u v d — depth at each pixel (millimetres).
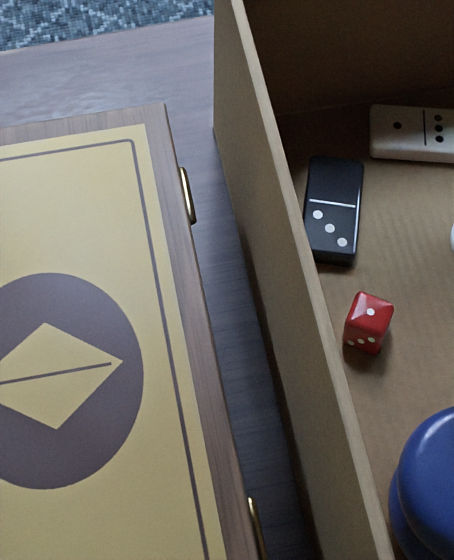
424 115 451
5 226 371
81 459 325
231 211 438
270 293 370
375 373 395
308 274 302
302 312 315
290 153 449
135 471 323
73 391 338
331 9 417
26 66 480
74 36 849
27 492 319
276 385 388
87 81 475
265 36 422
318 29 425
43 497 319
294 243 311
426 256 422
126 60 482
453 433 342
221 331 408
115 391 338
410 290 414
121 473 323
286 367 359
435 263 421
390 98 466
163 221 373
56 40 847
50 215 374
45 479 322
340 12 419
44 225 372
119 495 319
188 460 326
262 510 370
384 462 376
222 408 335
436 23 436
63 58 483
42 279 360
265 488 374
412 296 413
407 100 466
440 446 340
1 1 870
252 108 351
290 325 339
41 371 341
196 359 344
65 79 476
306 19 419
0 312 353
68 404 335
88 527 314
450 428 343
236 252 427
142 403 336
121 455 326
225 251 428
